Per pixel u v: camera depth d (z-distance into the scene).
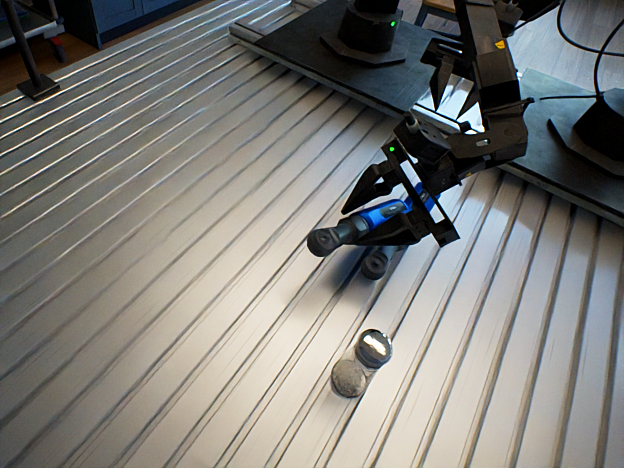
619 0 3.394
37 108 0.765
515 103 0.437
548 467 0.426
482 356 0.503
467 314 0.541
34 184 0.638
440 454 0.428
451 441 0.437
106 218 0.604
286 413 0.444
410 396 0.465
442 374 0.485
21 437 0.410
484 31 0.501
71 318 0.505
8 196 0.618
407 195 0.699
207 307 0.527
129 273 0.545
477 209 0.673
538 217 0.671
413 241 0.488
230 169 0.693
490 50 0.485
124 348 0.481
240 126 0.792
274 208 0.641
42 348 0.471
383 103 0.790
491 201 0.705
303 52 0.892
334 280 0.561
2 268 0.536
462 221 0.652
